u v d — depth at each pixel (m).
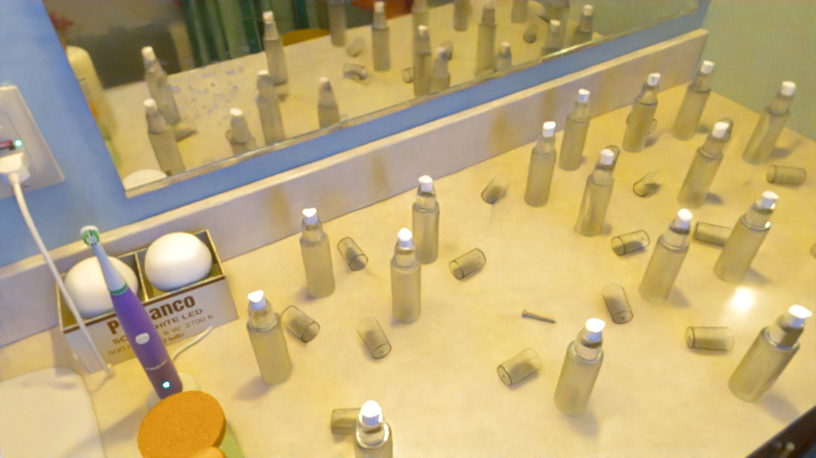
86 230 0.478
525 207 0.886
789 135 1.017
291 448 0.610
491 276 0.784
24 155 0.601
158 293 0.738
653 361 0.684
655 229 0.848
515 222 0.862
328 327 0.724
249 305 0.594
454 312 0.739
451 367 0.680
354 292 0.765
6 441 0.609
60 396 0.645
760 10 1.002
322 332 0.718
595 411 0.638
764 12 0.998
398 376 0.672
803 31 0.958
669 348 0.698
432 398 0.651
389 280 0.780
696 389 0.658
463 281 0.778
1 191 0.616
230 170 0.749
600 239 0.834
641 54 1.028
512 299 0.754
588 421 0.630
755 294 0.758
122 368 0.684
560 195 0.906
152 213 0.727
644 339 0.707
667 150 0.989
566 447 0.609
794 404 0.644
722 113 1.070
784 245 0.822
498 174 0.946
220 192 0.761
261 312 0.591
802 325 0.571
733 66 1.077
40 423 0.623
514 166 0.962
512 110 0.934
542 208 0.884
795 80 0.994
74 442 0.606
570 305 0.746
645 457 0.601
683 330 0.717
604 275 0.783
